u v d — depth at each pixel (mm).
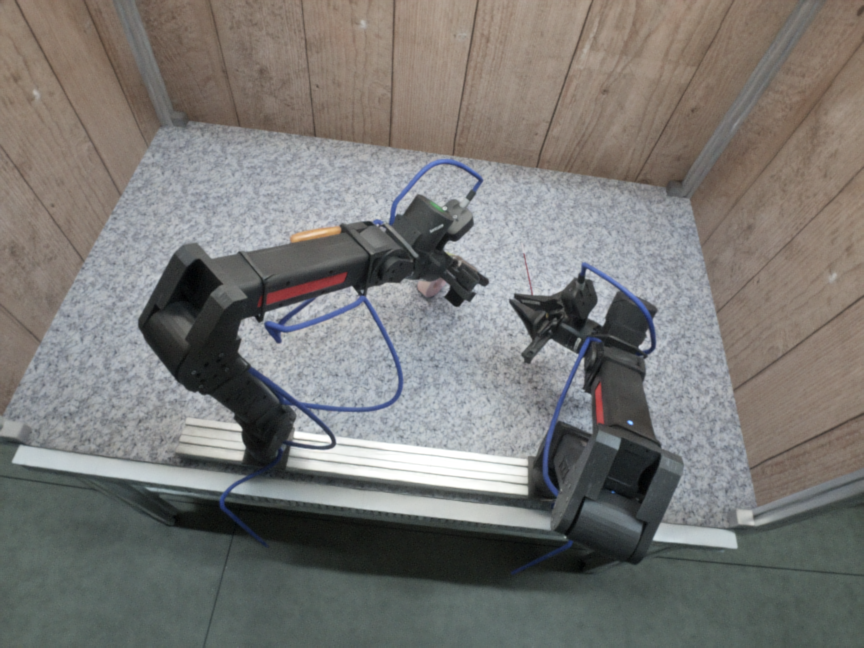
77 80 930
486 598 1485
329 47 1073
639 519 495
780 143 965
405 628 1427
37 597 1369
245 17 1032
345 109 1198
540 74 1083
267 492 841
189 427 854
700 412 990
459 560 1531
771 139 994
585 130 1188
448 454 870
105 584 1404
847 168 794
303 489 850
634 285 1133
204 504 1543
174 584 1423
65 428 856
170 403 897
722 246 1123
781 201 945
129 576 1421
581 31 998
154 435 866
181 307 513
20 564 1405
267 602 1425
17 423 826
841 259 787
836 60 840
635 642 1461
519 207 1218
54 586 1387
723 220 1131
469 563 1530
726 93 1076
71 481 1531
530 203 1229
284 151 1238
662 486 485
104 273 1017
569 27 994
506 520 856
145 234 1075
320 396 932
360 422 914
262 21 1036
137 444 856
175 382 918
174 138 1226
